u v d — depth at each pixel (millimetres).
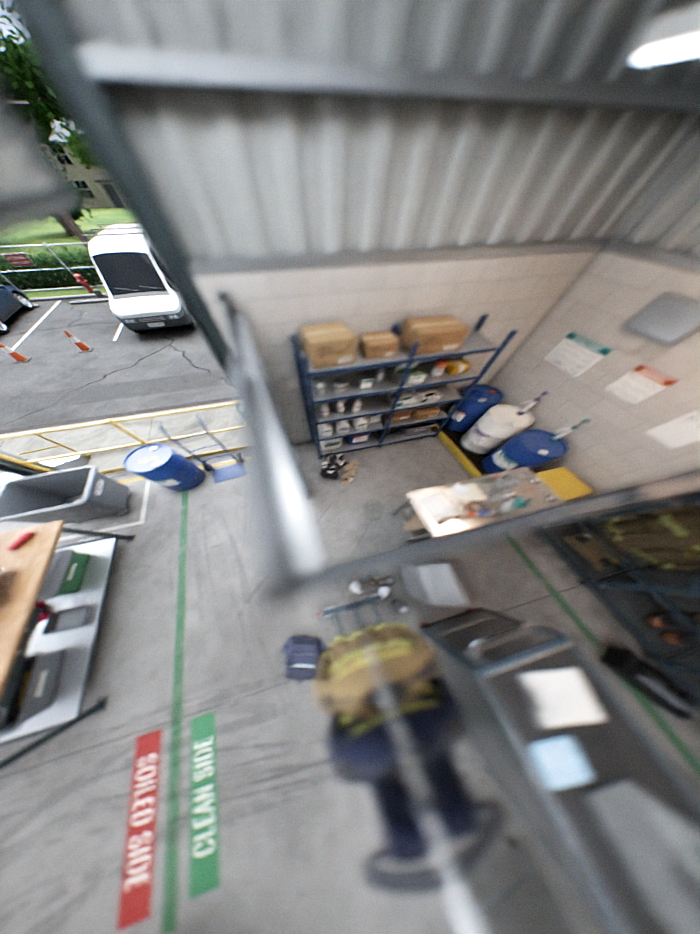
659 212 1655
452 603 1642
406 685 930
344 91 1007
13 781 1605
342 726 1056
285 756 1676
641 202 1730
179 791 1581
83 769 1637
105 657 2005
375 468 3245
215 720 1782
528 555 2536
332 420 2517
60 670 1784
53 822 1506
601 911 852
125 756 1674
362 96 1076
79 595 2099
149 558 2504
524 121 1243
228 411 5546
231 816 1522
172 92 956
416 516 2564
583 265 1966
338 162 1218
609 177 1576
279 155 1158
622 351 1952
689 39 720
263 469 652
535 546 2596
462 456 3224
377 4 903
